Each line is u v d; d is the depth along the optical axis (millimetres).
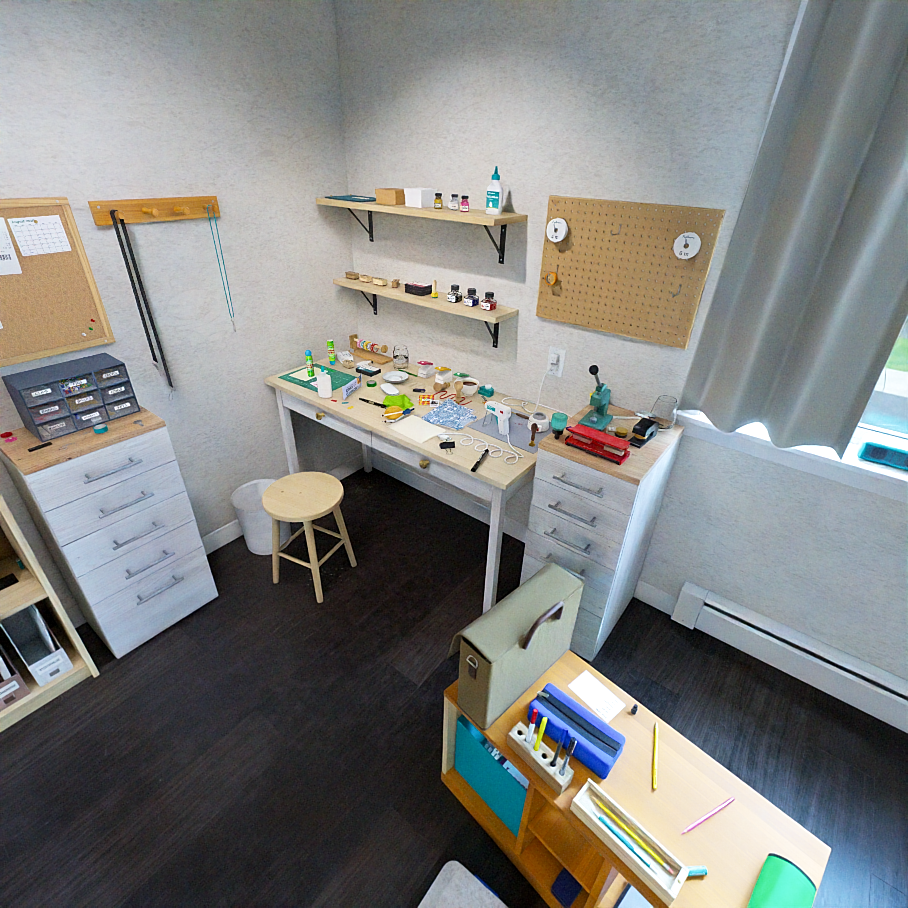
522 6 1551
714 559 1898
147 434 1649
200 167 1773
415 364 2467
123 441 1598
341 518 2137
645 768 1150
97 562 1662
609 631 1986
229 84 1757
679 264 1550
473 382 2171
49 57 1382
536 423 1872
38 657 1771
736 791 1113
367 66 1969
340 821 1432
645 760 1165
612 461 1526
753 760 1611
